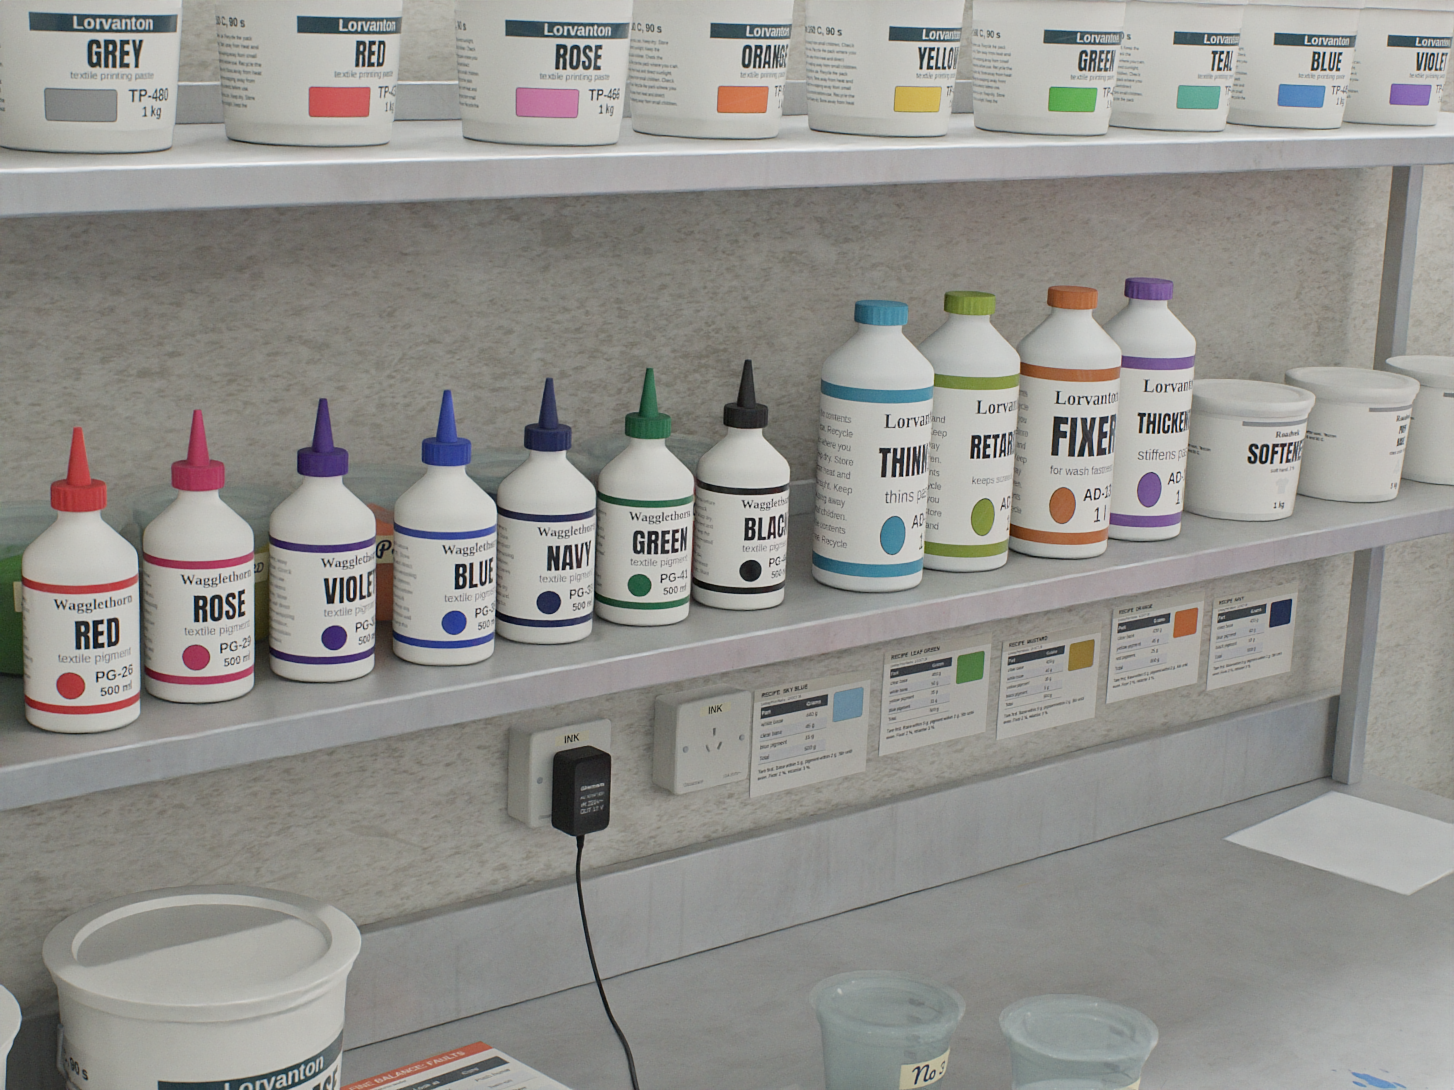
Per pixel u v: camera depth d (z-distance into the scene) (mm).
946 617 2037
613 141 1806
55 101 1560
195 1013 1696
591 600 1867
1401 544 2981
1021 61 2076
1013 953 2358
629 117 2095
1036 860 2604
